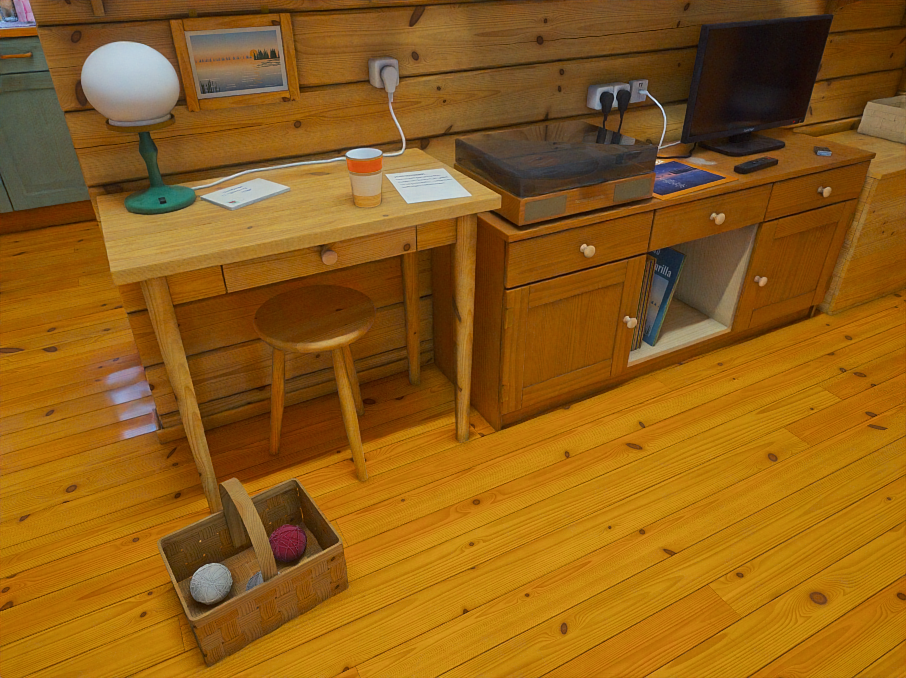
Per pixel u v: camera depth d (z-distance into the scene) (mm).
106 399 2017
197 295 1268
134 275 1142
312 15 1506
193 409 1373
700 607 1379
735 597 1399
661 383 2068
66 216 3243
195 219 1325
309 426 1898
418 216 1359
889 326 2356
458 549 1514
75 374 2134
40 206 3108
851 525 1567
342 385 1579
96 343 2296
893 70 2630
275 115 1570
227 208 1373
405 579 1445
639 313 1993
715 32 1850
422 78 1705
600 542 1529
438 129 1792
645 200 1715
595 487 1681
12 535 1559
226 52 1449
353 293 1664
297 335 1491
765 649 1297
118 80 1197
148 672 1266
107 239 1241
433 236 1463
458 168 1729
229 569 1467
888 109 2450
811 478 1702
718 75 1933
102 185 1477
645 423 1899
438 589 1422
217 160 1556
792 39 2007
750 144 2115
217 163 1560
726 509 1613
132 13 1341
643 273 1918
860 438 1836
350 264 1394
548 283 1664
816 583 1428
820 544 1519
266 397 1940
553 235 1594
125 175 1478
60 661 1287
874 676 1249
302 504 1533
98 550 1520
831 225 2160
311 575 1334
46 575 1461
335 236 1290
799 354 2204
